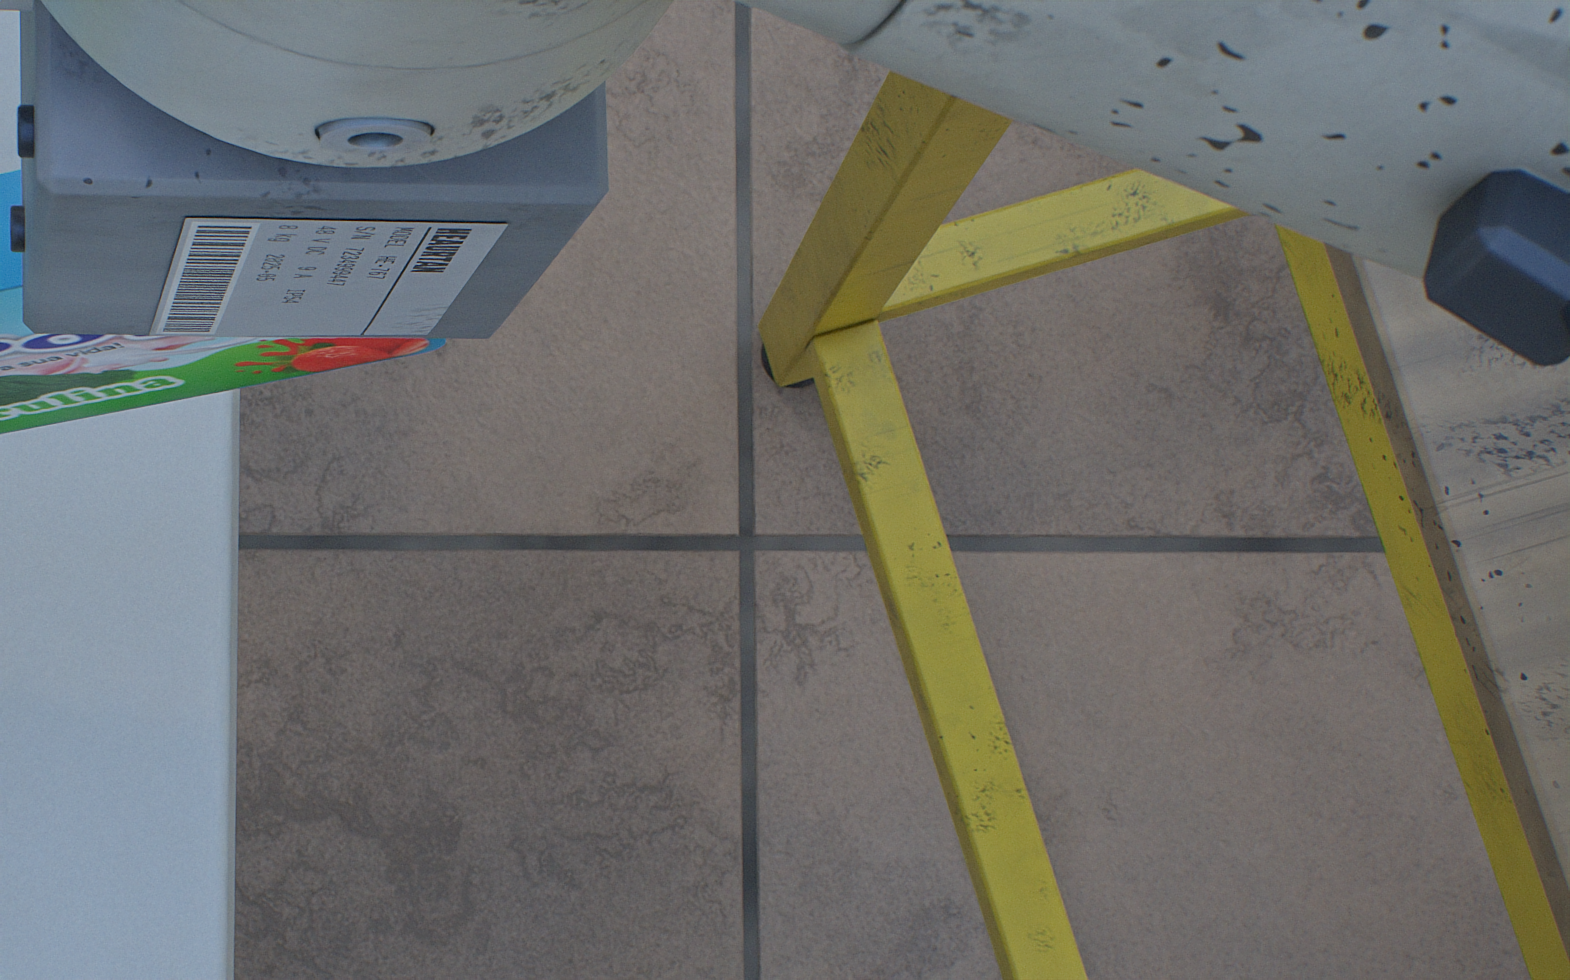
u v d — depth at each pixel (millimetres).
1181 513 1387
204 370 539
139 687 619
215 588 622
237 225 357
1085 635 1379
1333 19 220
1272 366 1395
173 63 303
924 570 1246
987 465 1388
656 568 1380
